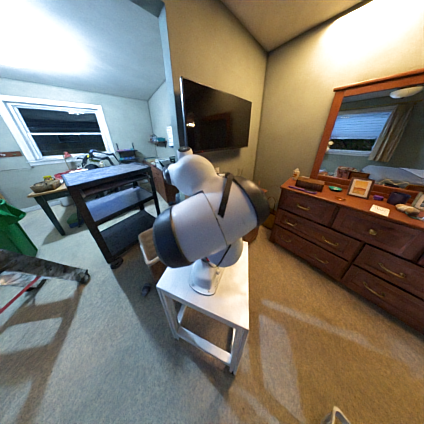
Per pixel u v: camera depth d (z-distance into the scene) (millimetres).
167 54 730
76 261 1265
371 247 793
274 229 1367
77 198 845
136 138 3098
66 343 741
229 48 989
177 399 573
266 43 1228
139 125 3065
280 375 626
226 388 597
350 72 948
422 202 750
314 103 1169
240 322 413
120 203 1251
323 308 874
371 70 870
